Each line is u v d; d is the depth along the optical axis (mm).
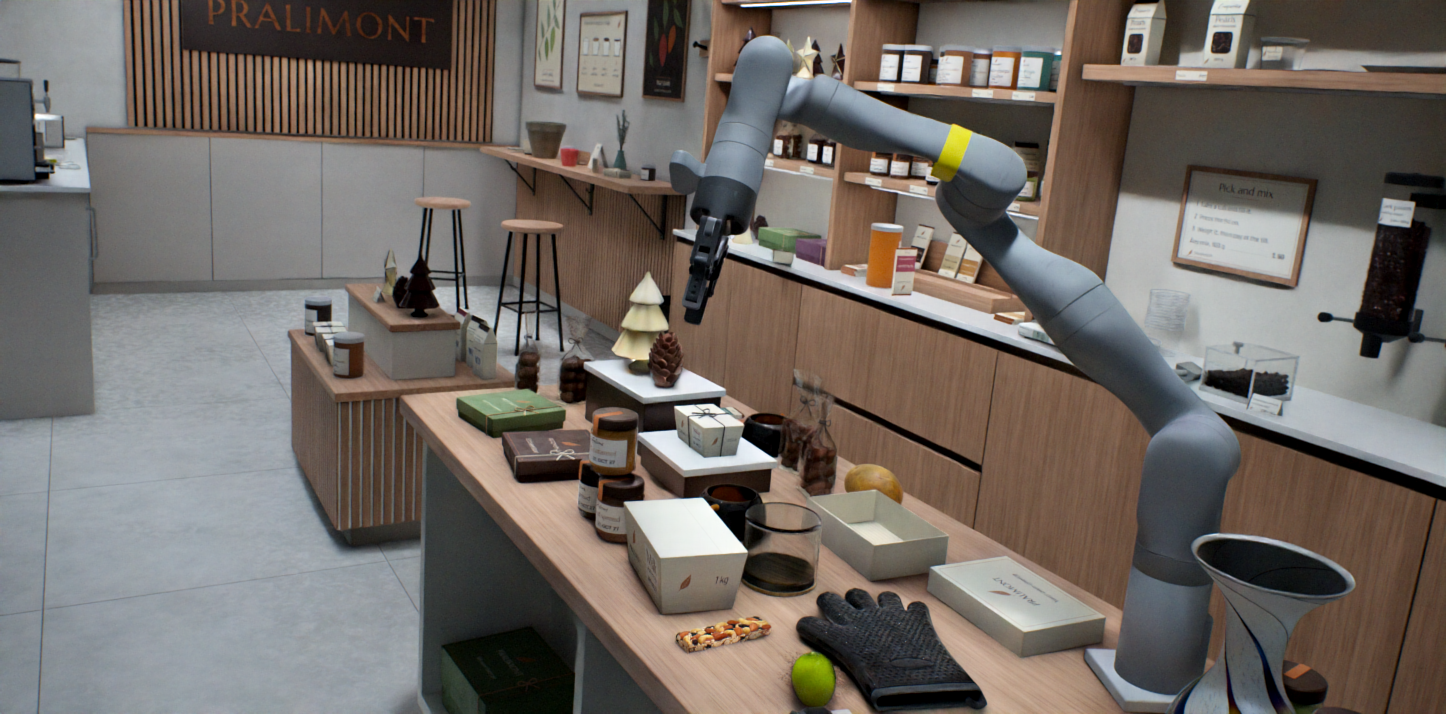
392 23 7000
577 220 6755
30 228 4217
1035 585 1542
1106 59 3078
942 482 3383
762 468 1899
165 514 3565
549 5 7020
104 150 6411
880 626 1408
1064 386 2944
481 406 2154
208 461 4050
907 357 3502
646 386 2089
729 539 1494
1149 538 1302
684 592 1451
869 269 3746
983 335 3186
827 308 3867
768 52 1359
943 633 1461
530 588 2505
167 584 3104
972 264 3628
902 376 3527
